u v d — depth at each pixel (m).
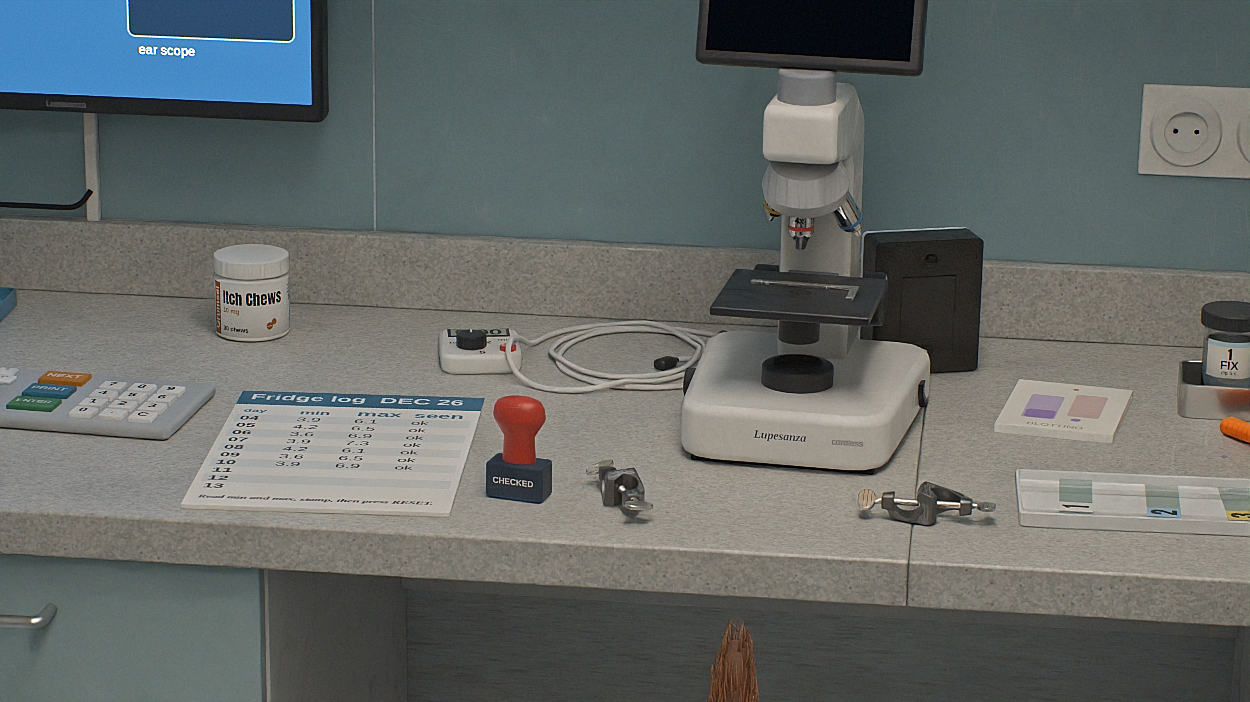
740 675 1.036
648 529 2.415
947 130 2.886
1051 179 2.888
